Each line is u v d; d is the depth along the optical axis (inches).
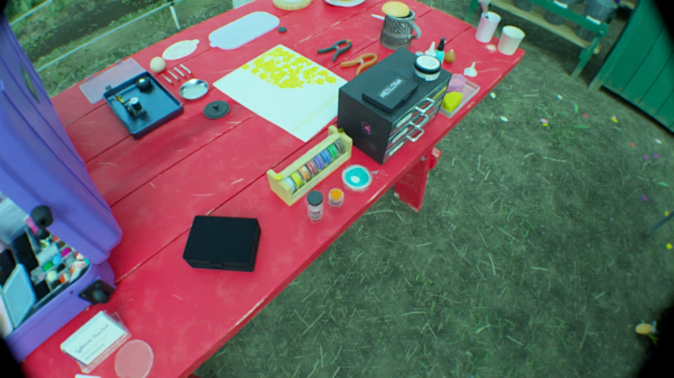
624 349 44.55
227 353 45.26
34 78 24.46
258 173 28.82
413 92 26.84
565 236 57.38
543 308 49.50
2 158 11.55
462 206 61.11
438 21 45.96
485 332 47.49
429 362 45.04
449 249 55.80
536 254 55.25
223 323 21.24
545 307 49.58
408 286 51.84
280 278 23.22
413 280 52.44
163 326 20.91
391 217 59.41
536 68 89.64
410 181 56.02
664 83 68.52
